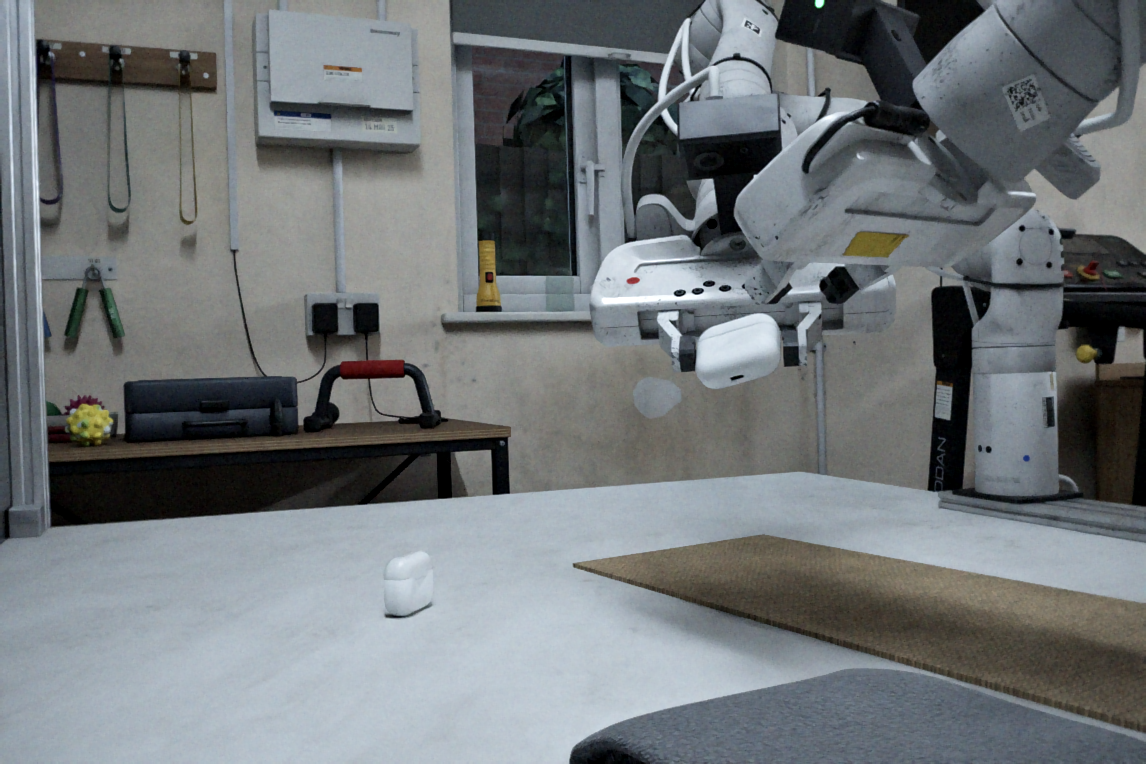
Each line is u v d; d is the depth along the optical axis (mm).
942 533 1058
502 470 1706
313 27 1911
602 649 663
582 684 591
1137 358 2924
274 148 1990
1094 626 662
